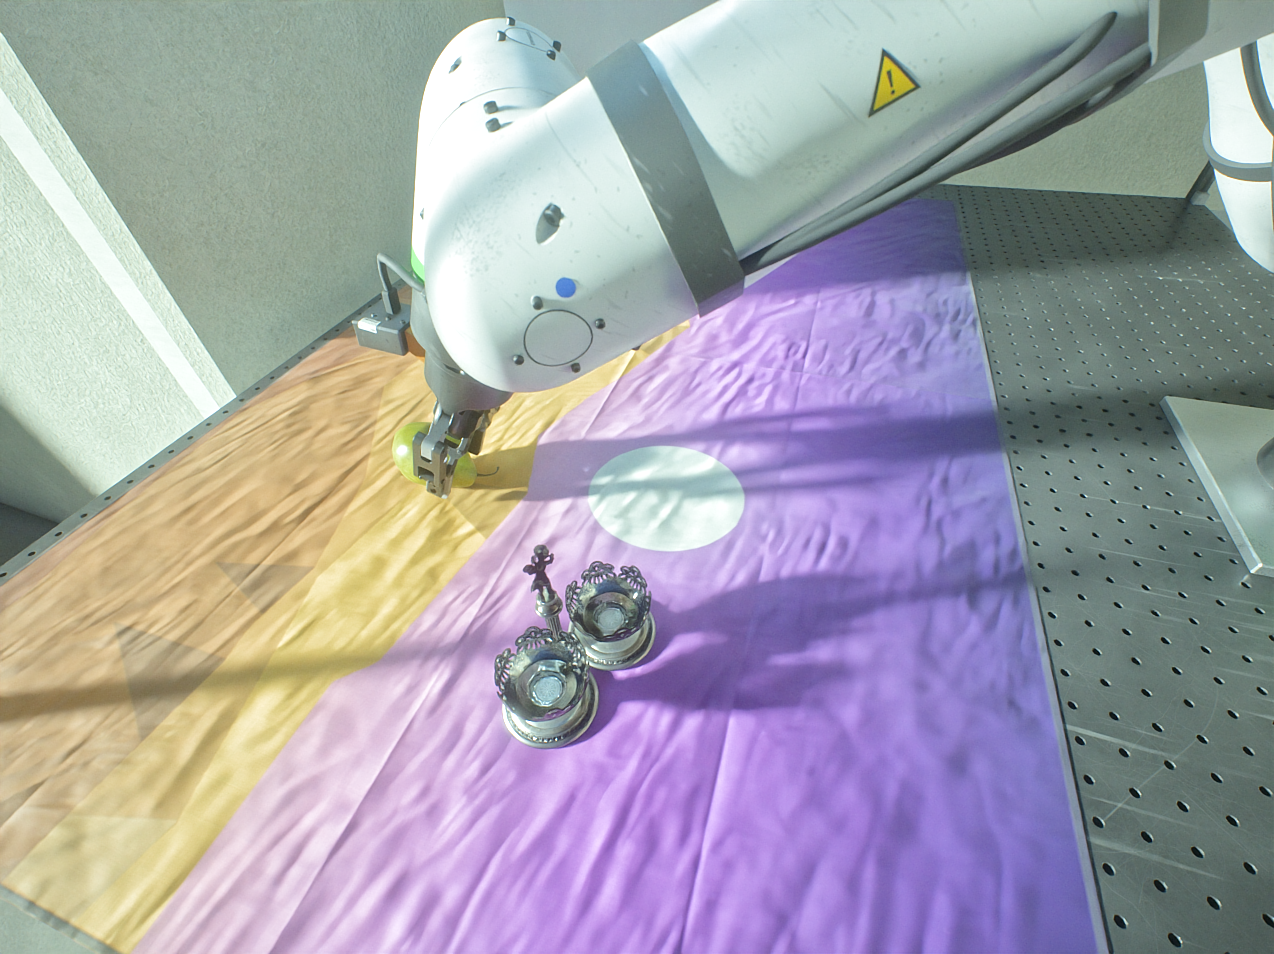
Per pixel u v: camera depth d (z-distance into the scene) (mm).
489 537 515
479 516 534
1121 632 425
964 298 804
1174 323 736
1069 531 496
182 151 693
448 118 254
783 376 682
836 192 211
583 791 359
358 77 900
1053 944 297
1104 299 789
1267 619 428
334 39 847
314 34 816
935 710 388
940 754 367
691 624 443
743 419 625
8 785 375
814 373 684
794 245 210
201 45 687
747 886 320
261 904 323
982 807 344
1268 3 183
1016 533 496
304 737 390
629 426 623
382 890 325
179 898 326
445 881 327
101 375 935
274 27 762
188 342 776
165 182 684
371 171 964
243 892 327
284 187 826
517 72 262
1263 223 482
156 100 657
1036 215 1017
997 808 344
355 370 727
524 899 320
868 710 389
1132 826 335
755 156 195
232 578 492
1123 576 461
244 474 590
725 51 190
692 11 784
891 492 537
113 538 531
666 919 311
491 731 389
